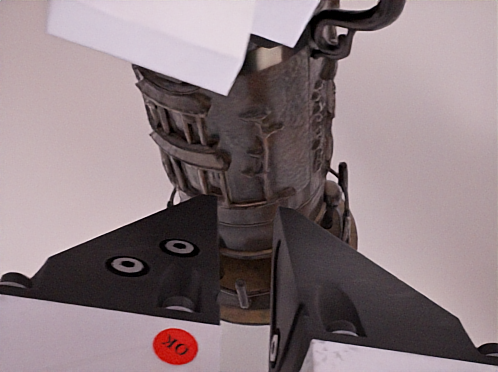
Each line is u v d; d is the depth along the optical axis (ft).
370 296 0.490
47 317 0.392
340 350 0.412
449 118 1.174
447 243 1.056
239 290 0.811
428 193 1.101
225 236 0.806
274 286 0.577
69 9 0.252
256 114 0.651
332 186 0.852
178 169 0.743
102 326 0.394
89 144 1.158
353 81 1.217
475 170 1.121
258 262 0.881
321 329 0.436
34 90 1.218
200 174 0.719
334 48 0.630
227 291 0.832
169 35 0.254
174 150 0.708
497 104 1.187
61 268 0.447
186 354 0.389
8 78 1.232
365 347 0.416
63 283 0.431
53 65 1.246
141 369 0.379
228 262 0.886
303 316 0.447
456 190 1.103
